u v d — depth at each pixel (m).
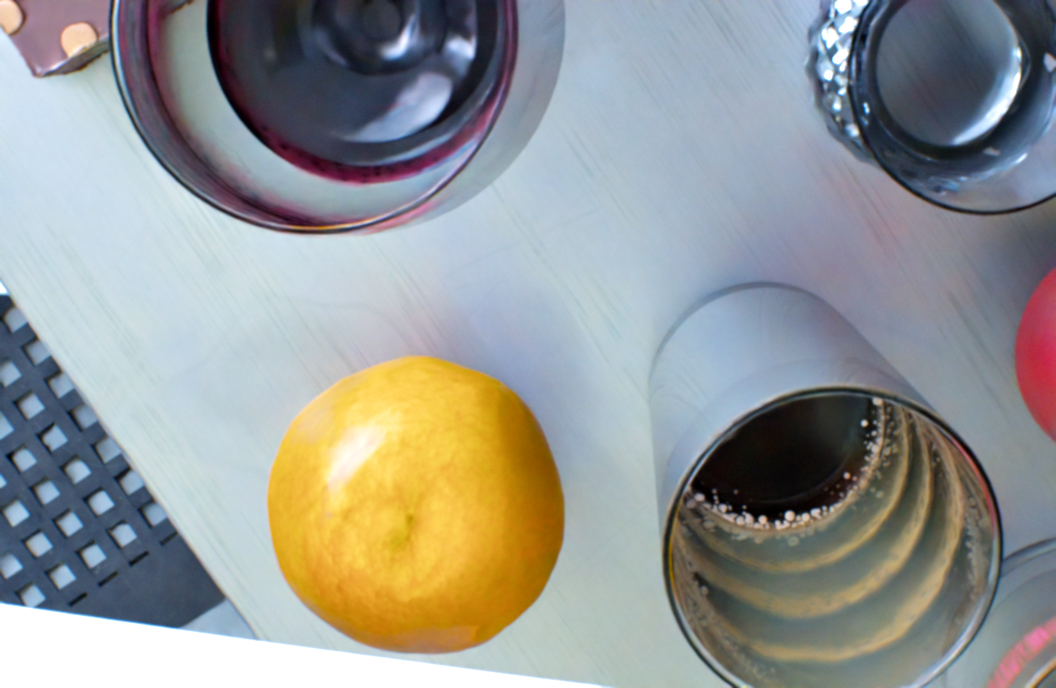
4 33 0.488
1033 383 0.430
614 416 0.503
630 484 0.507
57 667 0.067
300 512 0.432
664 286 0.497
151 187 0.495
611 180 0.492
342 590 0.429
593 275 0.497
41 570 1.450
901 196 0.492
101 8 0.462
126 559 1.447
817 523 0.464
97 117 0.492
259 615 0.515
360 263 0.497
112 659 0.068
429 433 0.427
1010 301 0.496
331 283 0.498
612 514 0.508
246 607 0.515
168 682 0.067
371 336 0.501
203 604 1.456
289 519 0.434
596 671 0.516
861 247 0.494
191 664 0.069
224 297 0.500
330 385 0.503
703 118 0.489
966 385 0.500
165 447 0.507
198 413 0.505
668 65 0.487
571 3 0.484
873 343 0.499
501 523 0.428
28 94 0.491
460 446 0.427
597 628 0.514
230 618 1.459
